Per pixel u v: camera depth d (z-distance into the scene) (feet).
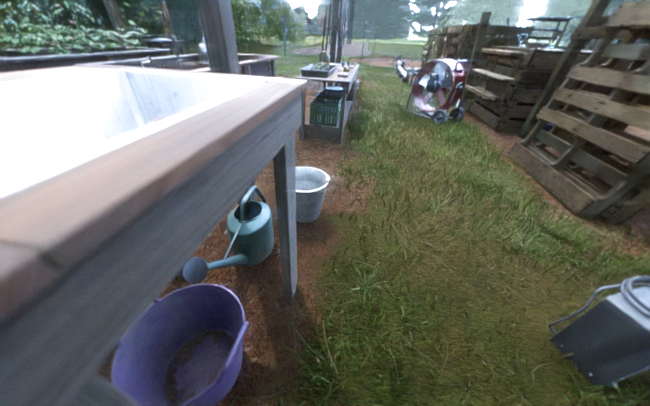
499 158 7.495
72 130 1.703
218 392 2.132
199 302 2.709
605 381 2.483
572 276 3.682
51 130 1.588
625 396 2.382
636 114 4.525
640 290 2.499
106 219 0.481
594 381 2.571
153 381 2.345
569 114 6.365
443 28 17.550
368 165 6.524
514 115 9.326
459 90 9.548
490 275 3.631
